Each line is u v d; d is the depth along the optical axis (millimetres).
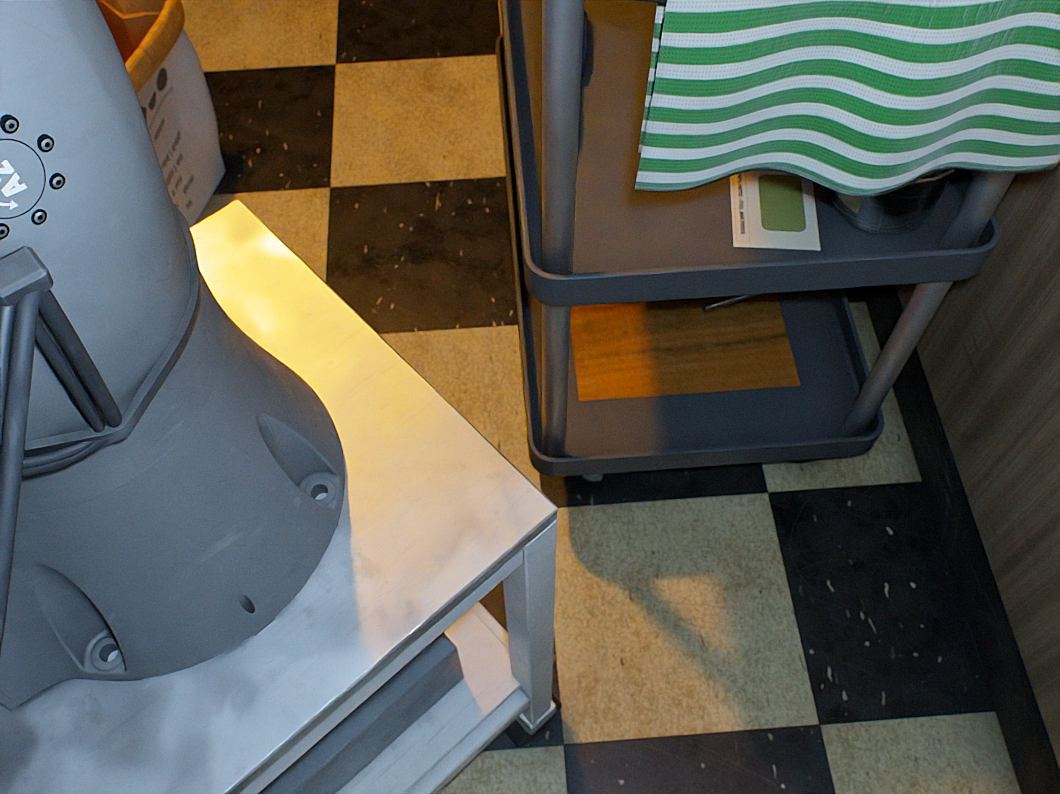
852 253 898
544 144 742
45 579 505
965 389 1168
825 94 583
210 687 567
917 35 534
